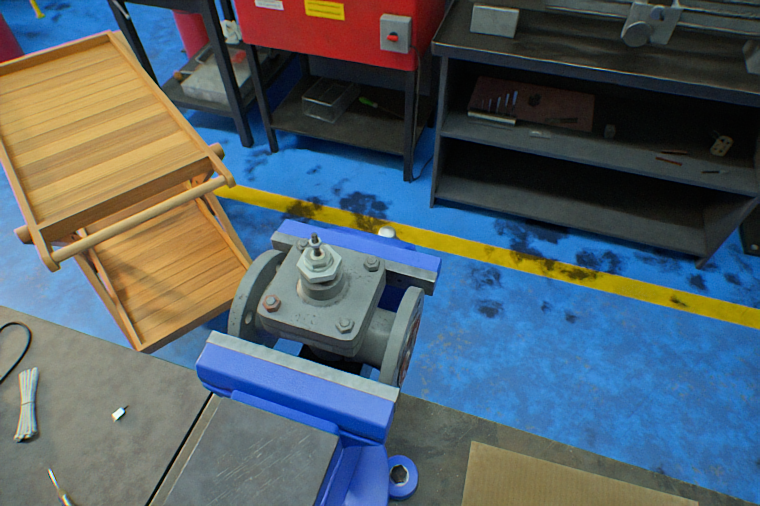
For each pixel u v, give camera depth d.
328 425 0.546
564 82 2.070
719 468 1.535
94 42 1.651
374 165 2.461
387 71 2.627
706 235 2.008
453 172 2.275
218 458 0.523
